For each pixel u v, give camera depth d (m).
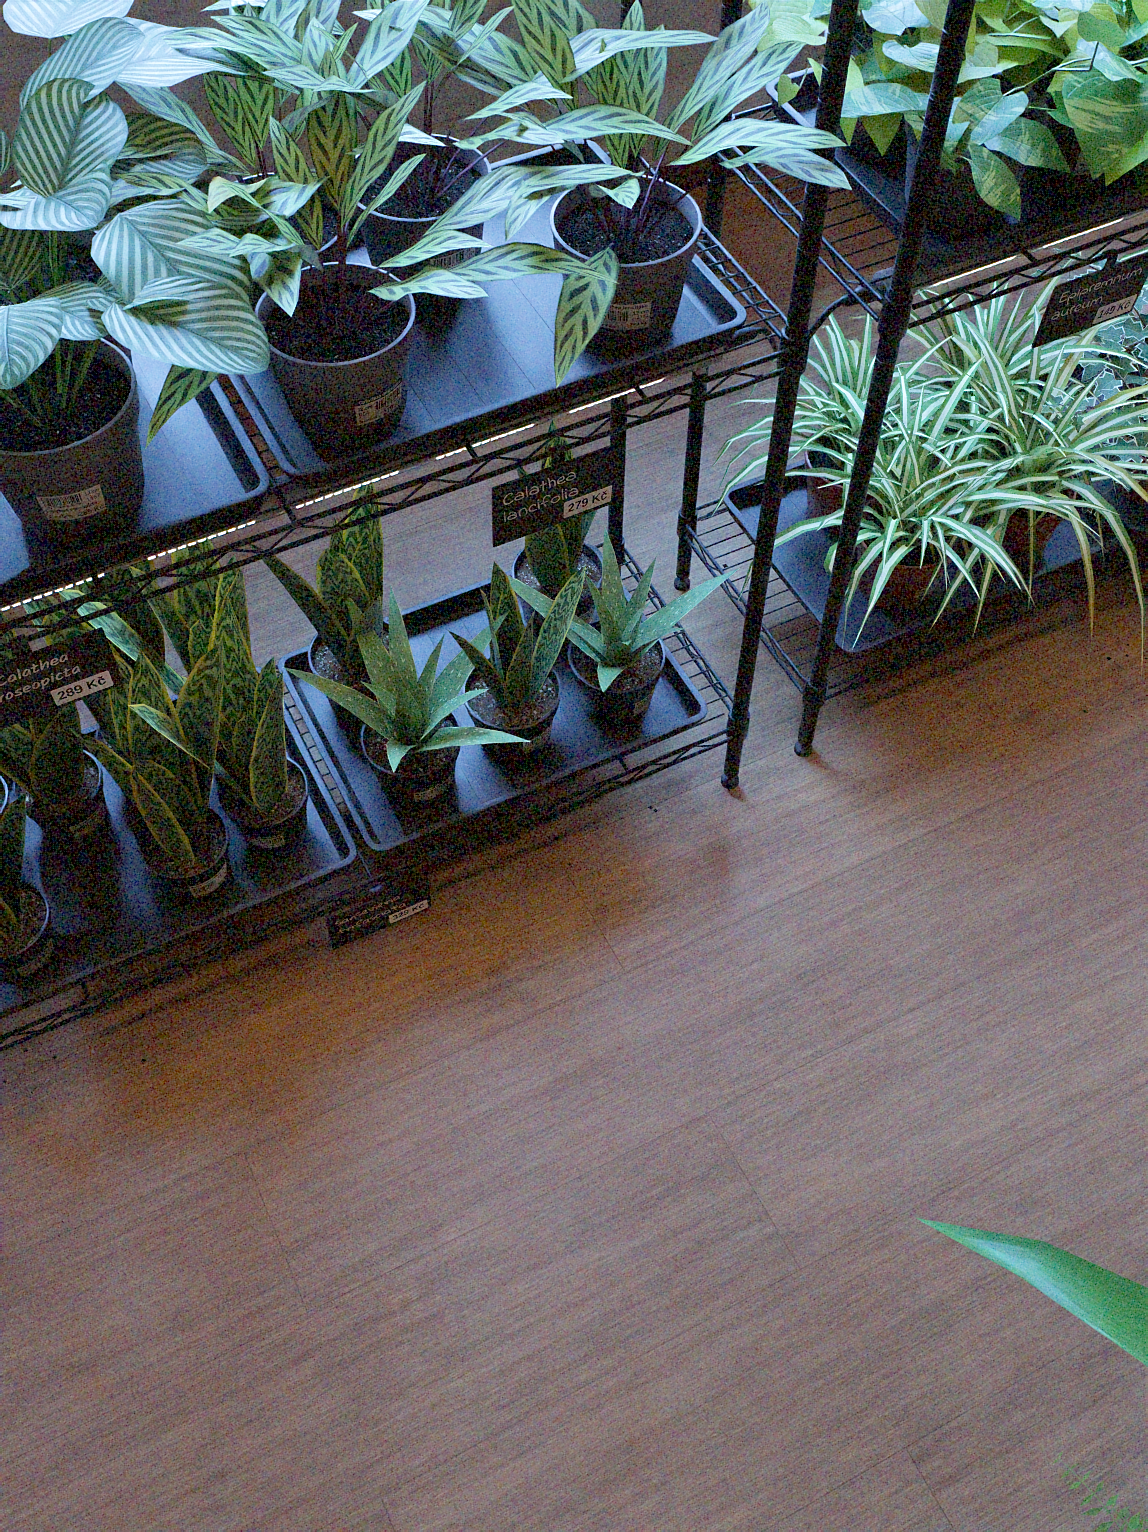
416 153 1.302
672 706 1.741
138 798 1.431
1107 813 1.818
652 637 1.630
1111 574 1.890
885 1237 1.524
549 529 1.594
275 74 1.068
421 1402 1.433
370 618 1.536
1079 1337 1.469
